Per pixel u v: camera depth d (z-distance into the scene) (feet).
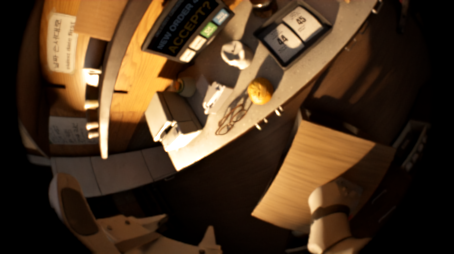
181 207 6.099
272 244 2.763
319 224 0.423
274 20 1.139
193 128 1.410
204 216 5.027
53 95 0.554
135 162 3.058
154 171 3.338
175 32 0.976
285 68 1.006
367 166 0.595
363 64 2.326
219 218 4.512
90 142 1.717
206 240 0.251
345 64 2.709
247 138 4.281
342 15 0.762
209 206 4.899
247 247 3.328
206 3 0.896
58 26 0.299
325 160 0.921
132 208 4.670
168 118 1.253
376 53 1.975
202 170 5.251
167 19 0.835
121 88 1.413
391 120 1.490
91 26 0.300
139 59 1.289
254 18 1.287
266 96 1.082
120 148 2.844
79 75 0.809
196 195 5.392
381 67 1.876
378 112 1.910
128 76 1.358
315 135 1.027
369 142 0.653
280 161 2.771
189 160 1.657
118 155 2.748
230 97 1.380
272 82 1.153
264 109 1.175
